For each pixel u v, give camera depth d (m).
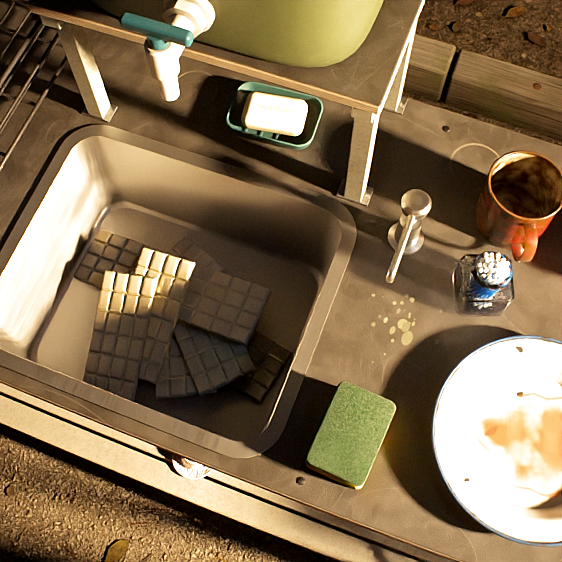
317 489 0.809
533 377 0.850
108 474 1.654
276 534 1.436
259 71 0.745
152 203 1.082
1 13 1.067
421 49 1.943
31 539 1.602
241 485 1.472
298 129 0.954
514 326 0.876
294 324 1.032
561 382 0.844
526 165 0.895
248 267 1.065
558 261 0.907
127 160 1.007
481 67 1.925
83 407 0.846
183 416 0.986
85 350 1.022
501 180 0.928
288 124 0.952
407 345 0.869
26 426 1.520
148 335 0.981
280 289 1.052
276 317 1.037
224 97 1.003
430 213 0.934
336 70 0.742
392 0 0.776
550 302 0.887
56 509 1.626
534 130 1.975
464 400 0.826
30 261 0.956
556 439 0.821
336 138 0.977
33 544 1.598
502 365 0.840
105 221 1.096
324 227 0.967
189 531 1.607
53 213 0.974
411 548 1.422
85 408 0.846
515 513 0.779
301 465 0.819
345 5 0.667
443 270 0.904
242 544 1.595
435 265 0.907
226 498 1.462
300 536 1.434
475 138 0.974
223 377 0.959
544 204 0.919
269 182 0.949
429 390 0.849
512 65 1.927
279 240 1.038
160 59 0.667
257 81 1.012
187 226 1.090
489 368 0.837
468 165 0.959
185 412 0.988
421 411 0.840
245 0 0.673
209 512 1.621
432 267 0.906
